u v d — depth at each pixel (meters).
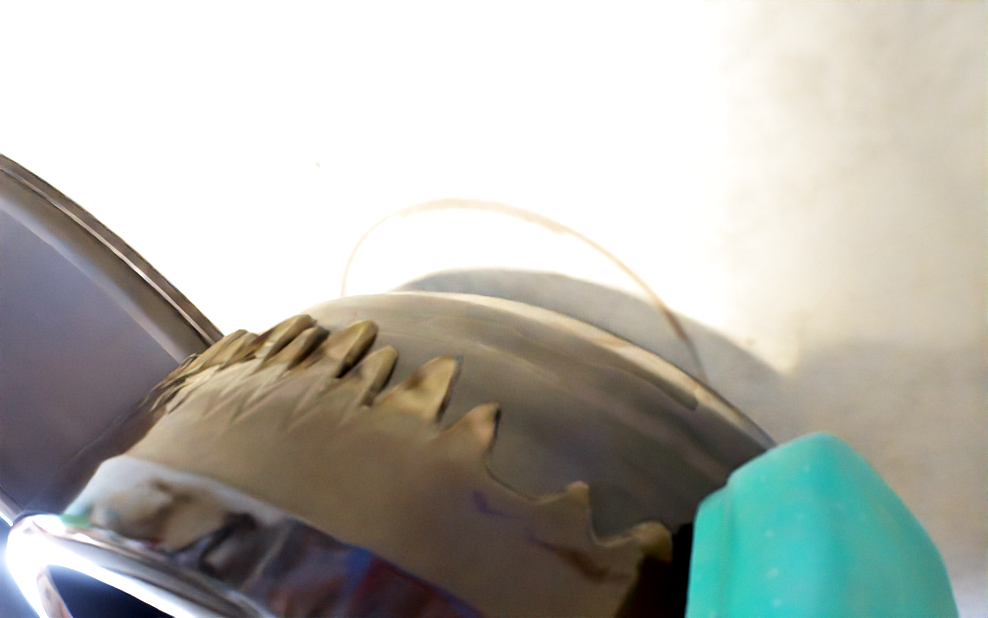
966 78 0.066
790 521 0.050
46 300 0.166
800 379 0.098
